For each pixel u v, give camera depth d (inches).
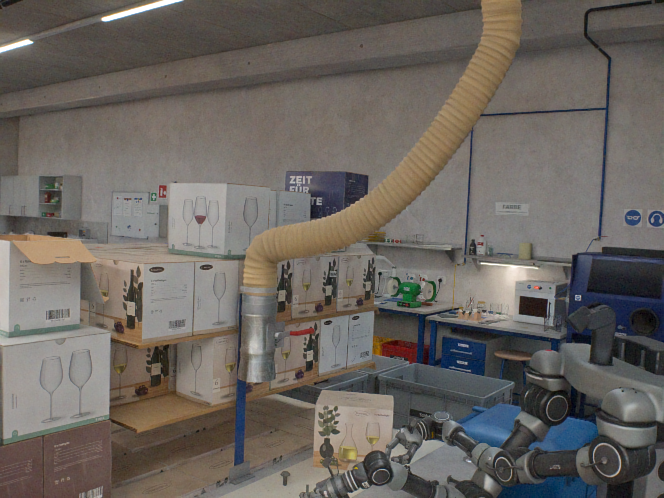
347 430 83.96
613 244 210.91
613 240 210.89
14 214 434.33
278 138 301.16
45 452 60.21
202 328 74.96
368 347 104.23
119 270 70.32
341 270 96.67
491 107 236.34
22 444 58.26
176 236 83.48
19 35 265.20
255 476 80.97
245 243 80.32
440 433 81.78
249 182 313.26
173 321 71.36
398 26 227.83
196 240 80.86
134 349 77.03
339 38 243.91
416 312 223.25
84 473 63.81
